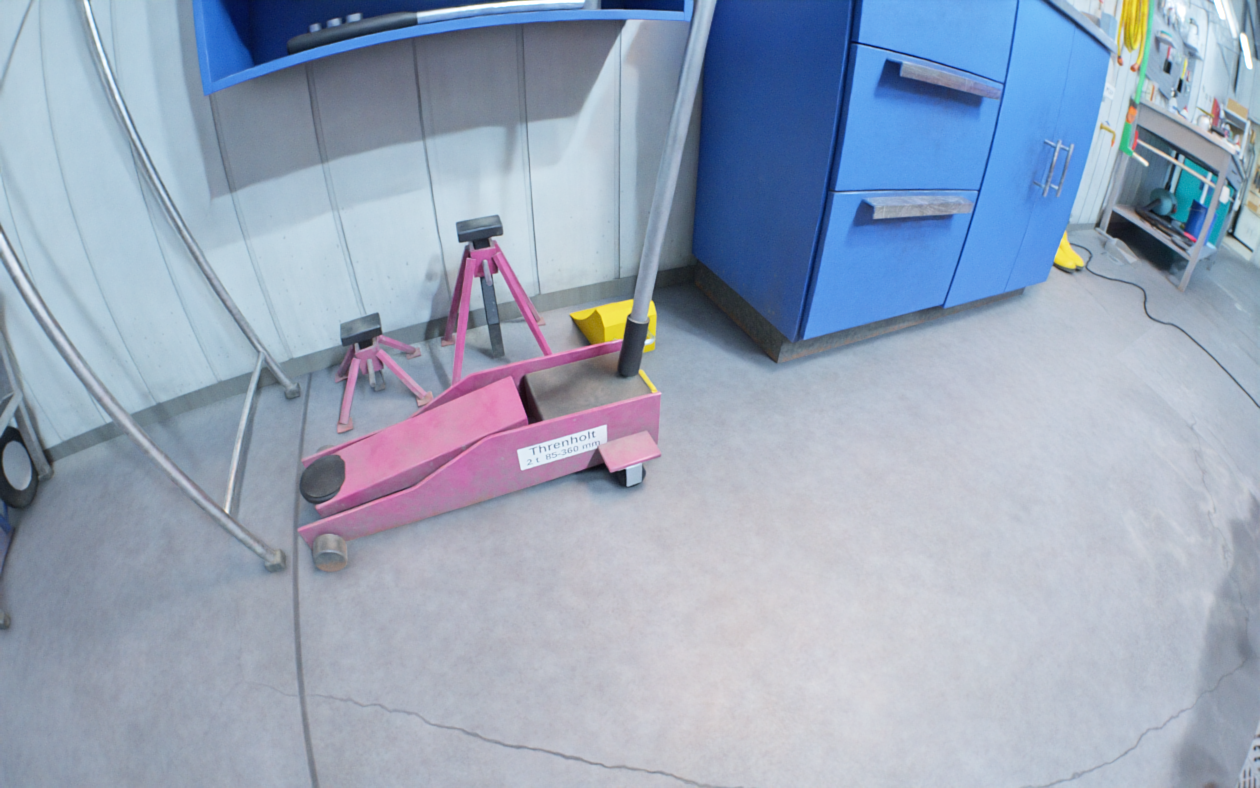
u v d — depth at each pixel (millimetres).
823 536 718
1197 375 1107
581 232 1074
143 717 383
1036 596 610
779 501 767
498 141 878
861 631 599
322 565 615
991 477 799
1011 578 640
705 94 963
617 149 991
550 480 789
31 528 535
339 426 850
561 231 1053
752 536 719
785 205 852
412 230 910
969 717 488
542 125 893
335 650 544
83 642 422
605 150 978
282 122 666
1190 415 941
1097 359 1119
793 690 544
